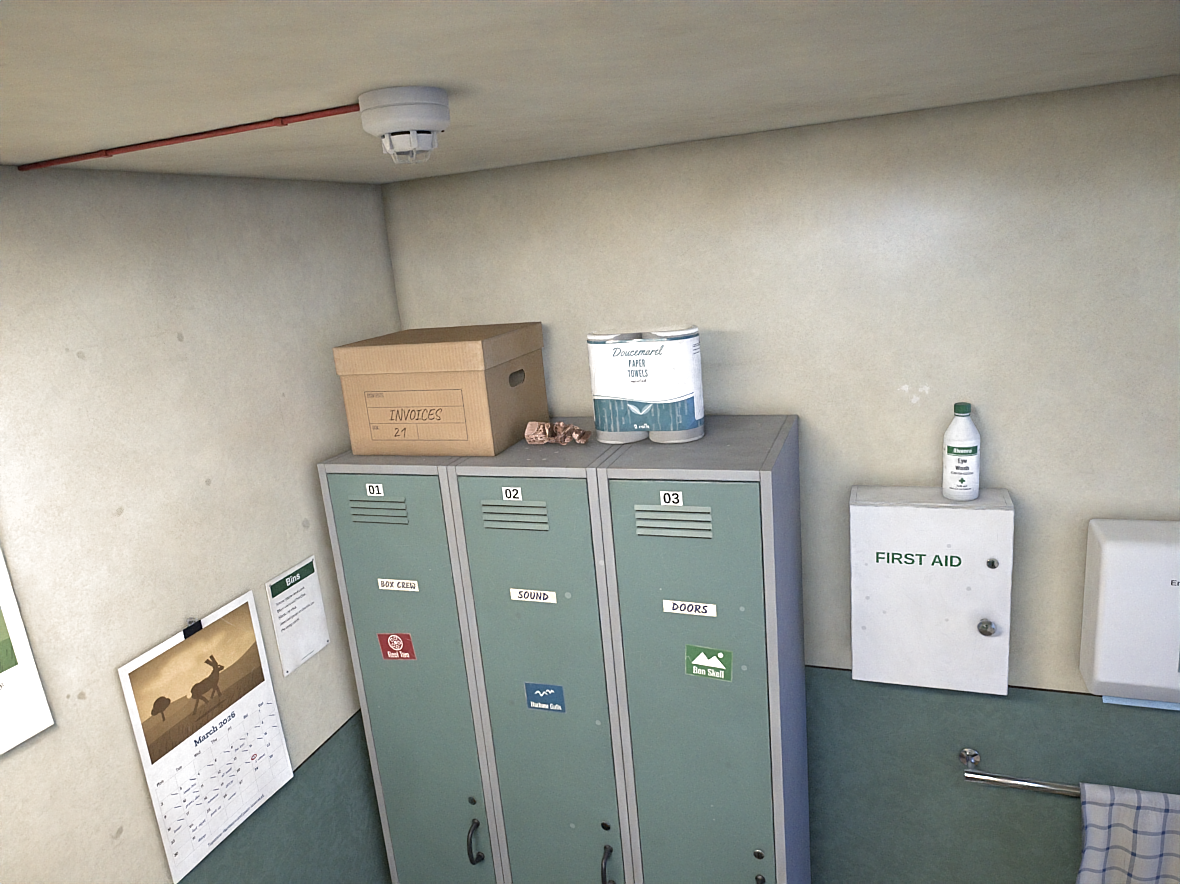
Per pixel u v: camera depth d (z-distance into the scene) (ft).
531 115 3.741
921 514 5.179
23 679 3.757
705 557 4.751
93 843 4.122
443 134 4.071
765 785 5.008
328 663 5.841
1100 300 4.893
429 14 2.017
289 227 5.460
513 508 5.137
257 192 5.185
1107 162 4.702
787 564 5.160
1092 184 4.755
